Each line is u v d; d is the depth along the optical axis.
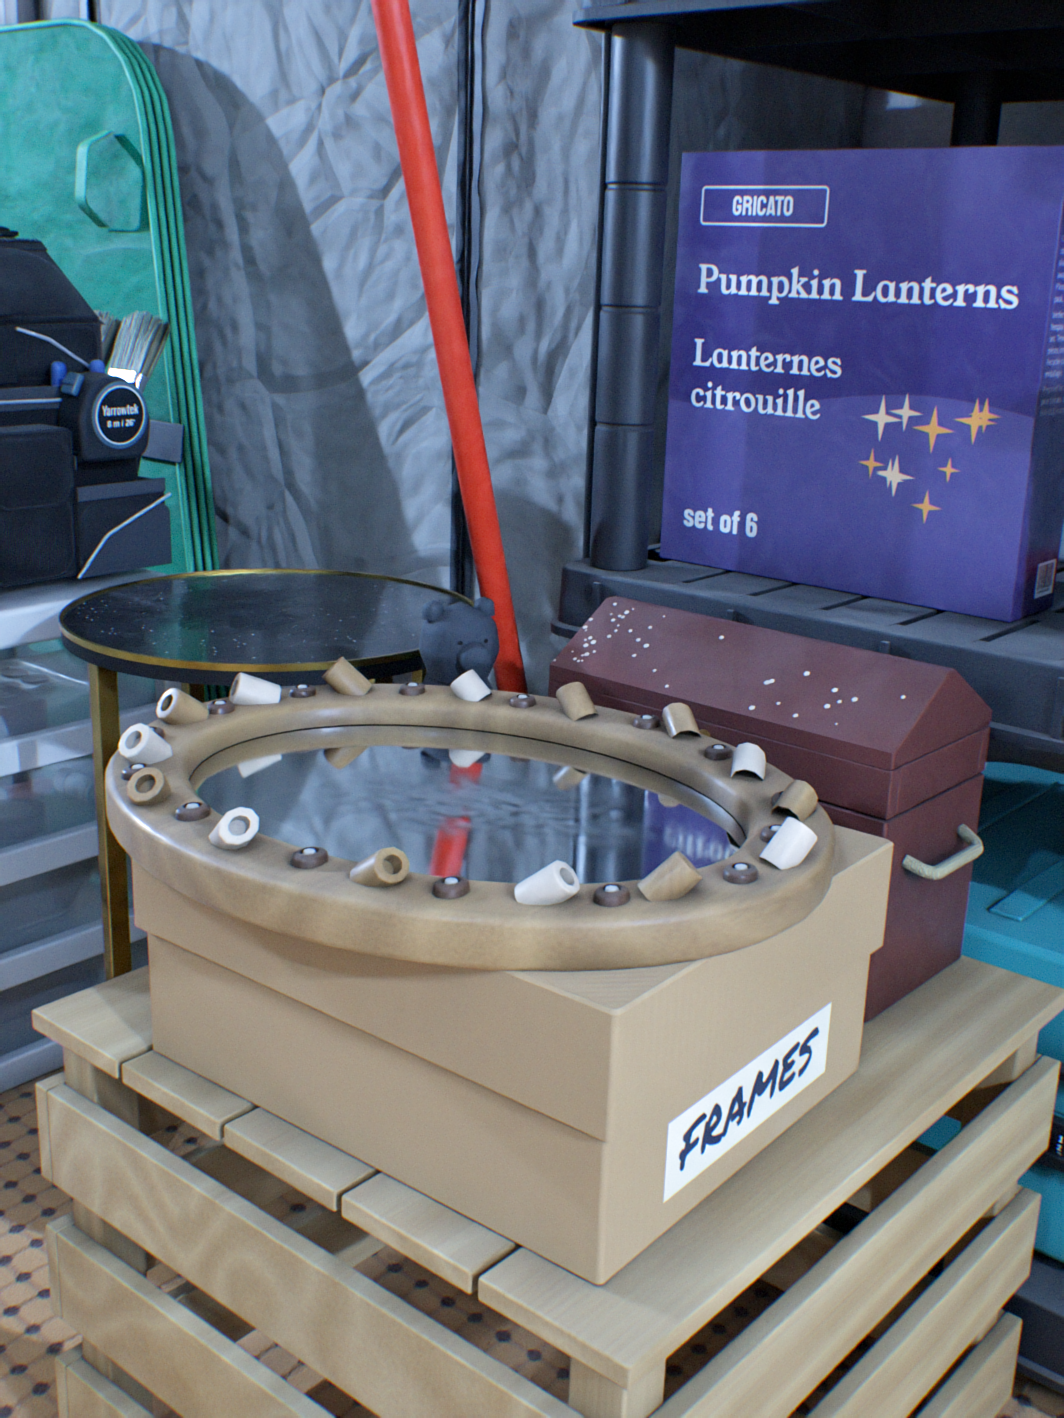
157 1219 0.816
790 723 0.871
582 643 0.988
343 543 1.653
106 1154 0.838
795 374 1.078
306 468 1.668
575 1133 0.634
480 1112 0.668
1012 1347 0.989
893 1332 0.836
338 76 1.519
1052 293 0.949
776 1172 0.731
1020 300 0.962
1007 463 0.988
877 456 1.049
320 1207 1.084
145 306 1.637
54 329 1.374
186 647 1.100
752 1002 0.694
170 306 1.623
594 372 1.382
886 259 1.016
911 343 1.016
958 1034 0.868
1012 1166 0.909
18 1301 1.115
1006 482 0.991
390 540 1.604
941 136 1.598
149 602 1.232
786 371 1.082
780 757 0.878
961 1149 0.841
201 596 1.258
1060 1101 0.994
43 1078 1.410
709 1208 0.702
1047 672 0.913
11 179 1.782
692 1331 0.634
